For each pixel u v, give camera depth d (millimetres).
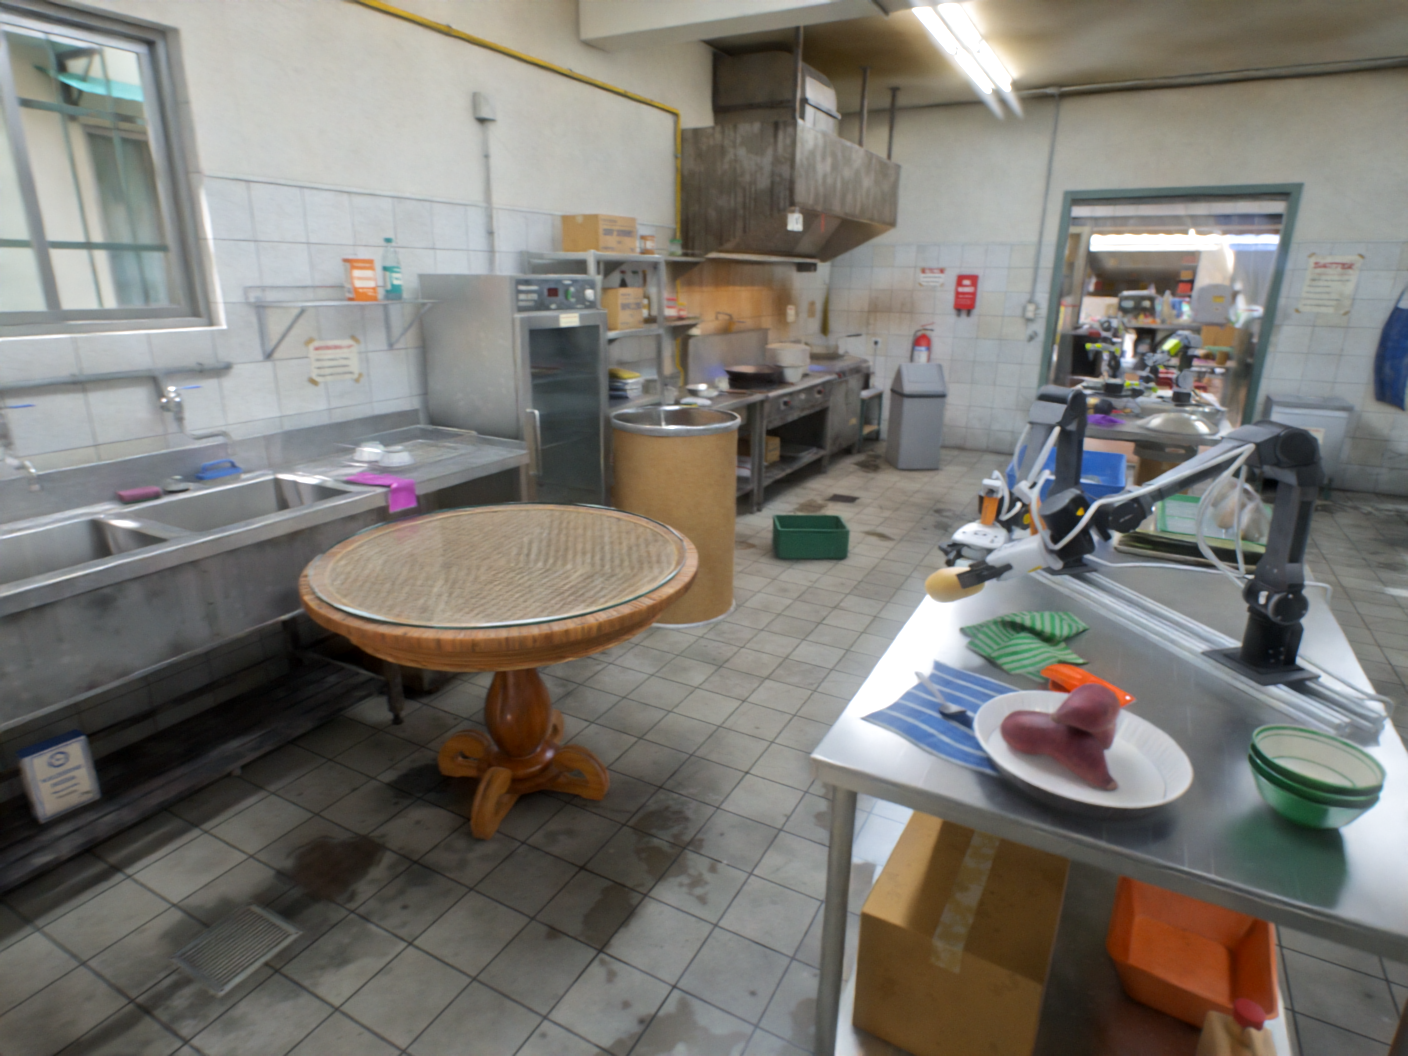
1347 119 5563
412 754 2605
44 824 2002
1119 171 6271
